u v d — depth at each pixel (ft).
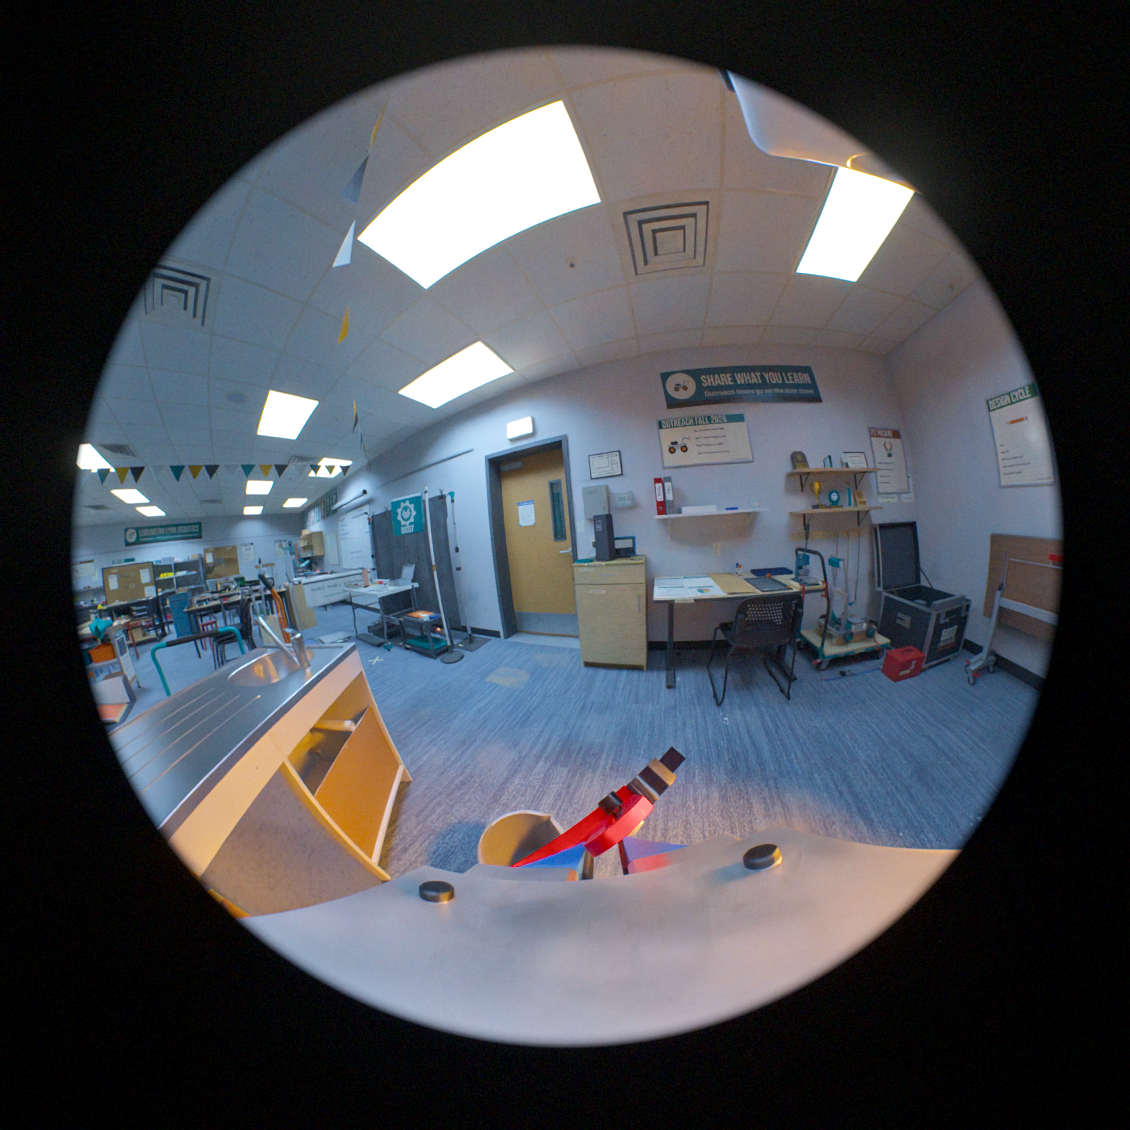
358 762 1.828
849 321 2.707
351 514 13.239
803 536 5.264
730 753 2.904
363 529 12.632
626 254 2.912
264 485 9.477
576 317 4.830
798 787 1.750
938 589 2.520
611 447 7.134
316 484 12.884
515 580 9.559
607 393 6.979
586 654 6.633
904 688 1.989
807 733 2.580
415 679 6.132
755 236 1.817
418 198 1.243
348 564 14.015
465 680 6.260
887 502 3.955
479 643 8.793
